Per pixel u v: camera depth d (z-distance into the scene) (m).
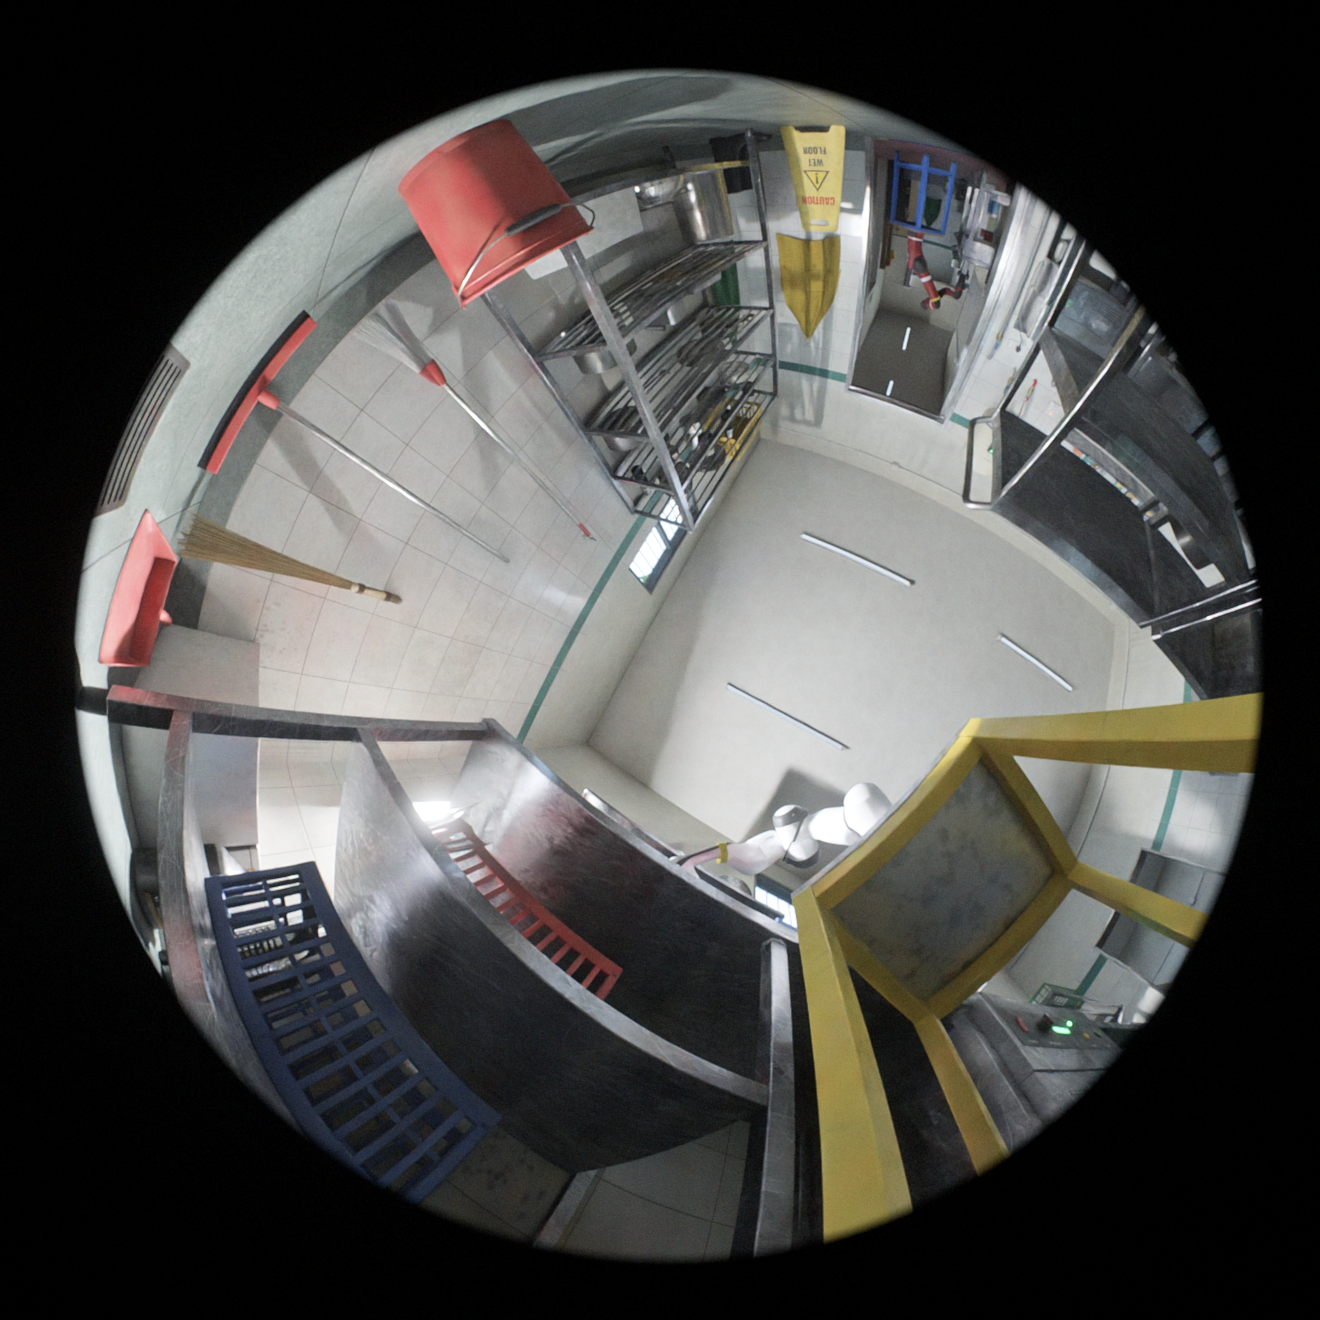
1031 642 1.914
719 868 1.900
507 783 0.686
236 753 0.271
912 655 2.311
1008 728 0.241
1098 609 1.587
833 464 2.826
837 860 0.358
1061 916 0.989
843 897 0.312
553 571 1.620
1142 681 0.999
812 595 2.666
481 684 1.512
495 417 0.893
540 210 0.155
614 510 1.794
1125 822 0.801
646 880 0.554
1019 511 0.444
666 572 2.813
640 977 0.507
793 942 0.449
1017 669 1.940
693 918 0.512
